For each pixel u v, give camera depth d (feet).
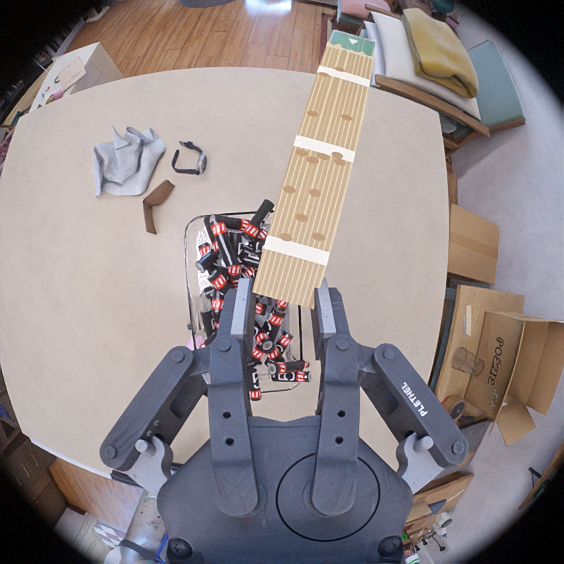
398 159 1.901
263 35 3.958
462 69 1.972
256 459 0.221
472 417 2.500
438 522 2.448
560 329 1.681
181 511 0.170
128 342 1.831
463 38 2.634
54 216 1.654
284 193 0.392
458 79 2.266
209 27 3.789
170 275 1.821
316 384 2.003
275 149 1.807
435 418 0.234
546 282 2.181
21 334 1.693
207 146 1.756
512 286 2.895
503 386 1.928
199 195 1.789
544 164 1.961
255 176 1.814
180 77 1.653
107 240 1.743
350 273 1.945
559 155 1.601
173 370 0.295
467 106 2.581
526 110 1.959
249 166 1.803
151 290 1.816
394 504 0.171
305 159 0.385
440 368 2.666
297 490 0.195
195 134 1.735
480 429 2.522
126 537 0.948
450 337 2.478
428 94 2.568
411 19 1.968
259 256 0.939
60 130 1.554
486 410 2.085
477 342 2.493
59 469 4.390
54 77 2.173
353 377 0.287
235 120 1.753
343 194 0.389
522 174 2.490
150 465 0.220
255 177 1.815
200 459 0.218
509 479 1.823
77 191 1.664
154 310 1.831
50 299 1.717
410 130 1.887
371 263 1.954
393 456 2.185
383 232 1.942
